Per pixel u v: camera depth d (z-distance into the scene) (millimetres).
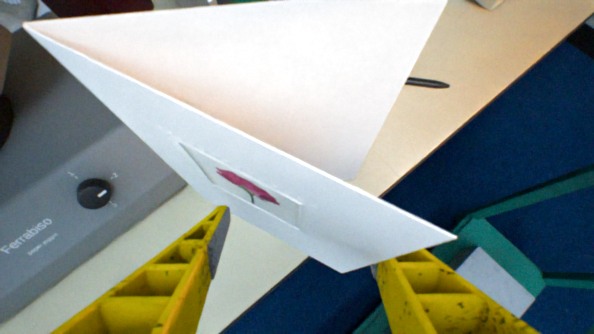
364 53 96
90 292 327
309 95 113
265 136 139
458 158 1234
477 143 1249
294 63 96
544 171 1197
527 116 1272
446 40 398
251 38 84
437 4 81
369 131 147
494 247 982
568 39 1363
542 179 1188
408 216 56
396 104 374
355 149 166
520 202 781
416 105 372
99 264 336
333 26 84
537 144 1232
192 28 79
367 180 347
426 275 97
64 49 70
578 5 402
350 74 105
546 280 934
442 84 369
